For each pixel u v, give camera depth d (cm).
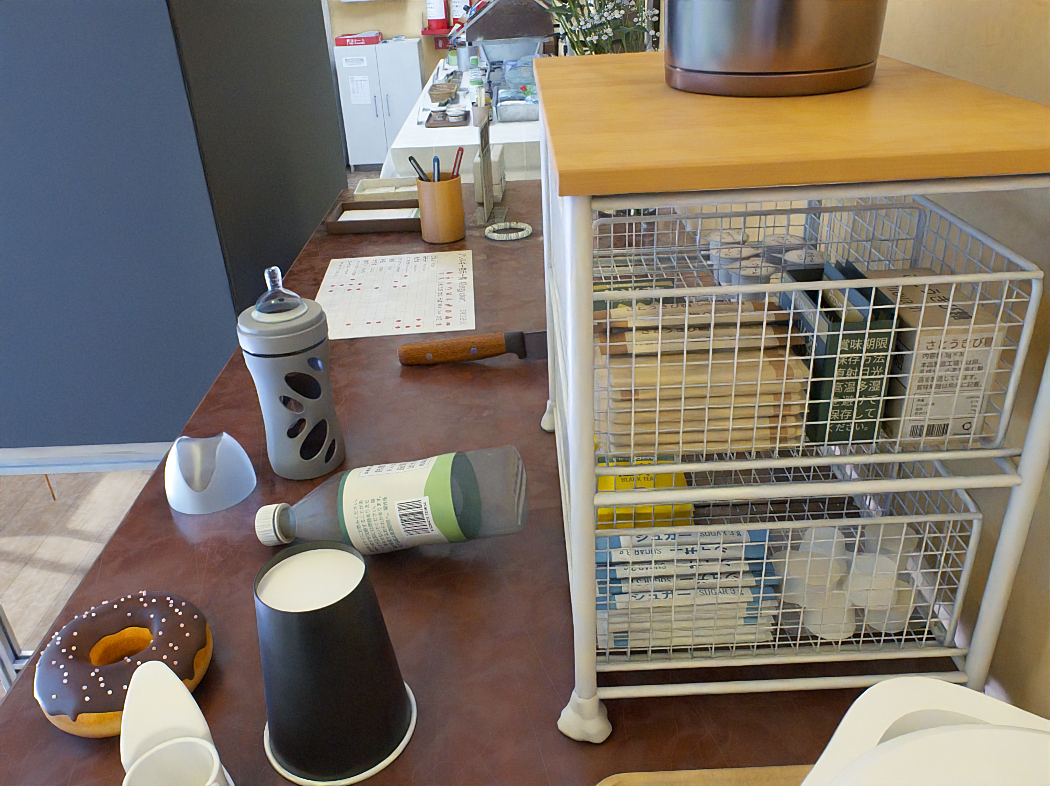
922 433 43.5
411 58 571.0
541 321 103.4
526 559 63.8
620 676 53.4
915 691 24.7
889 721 23.8
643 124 41.4
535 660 54.9
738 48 45.4
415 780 47.4
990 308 51.6
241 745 50.1
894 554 46.6
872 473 70.9
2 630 164.0
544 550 64.7
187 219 121.9
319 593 45.5
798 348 45.9
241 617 59.7
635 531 45.3
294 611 44.4
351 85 578.5
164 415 137.1
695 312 45.9
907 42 60.8
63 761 49.7
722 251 65.5
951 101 42.9
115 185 119.7
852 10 44.4
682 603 48.5
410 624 58.3
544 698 52.1
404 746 49.2
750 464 42.7
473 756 48.6
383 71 574.6
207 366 132.9
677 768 47.3
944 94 44.6
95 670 49.9
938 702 24.3
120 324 129.6
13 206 121.1
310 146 173.5
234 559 65.5
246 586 62.6
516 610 59.0
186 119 115.4
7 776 48.9
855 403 42.0
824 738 48.6
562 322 60.1
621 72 57.3
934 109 41.3
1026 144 34.2
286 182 155.8
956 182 35.1
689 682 52.7
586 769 47.5
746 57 45.5
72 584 219.8
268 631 44.3
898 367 43.1
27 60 111.9
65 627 54.1
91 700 49.0
